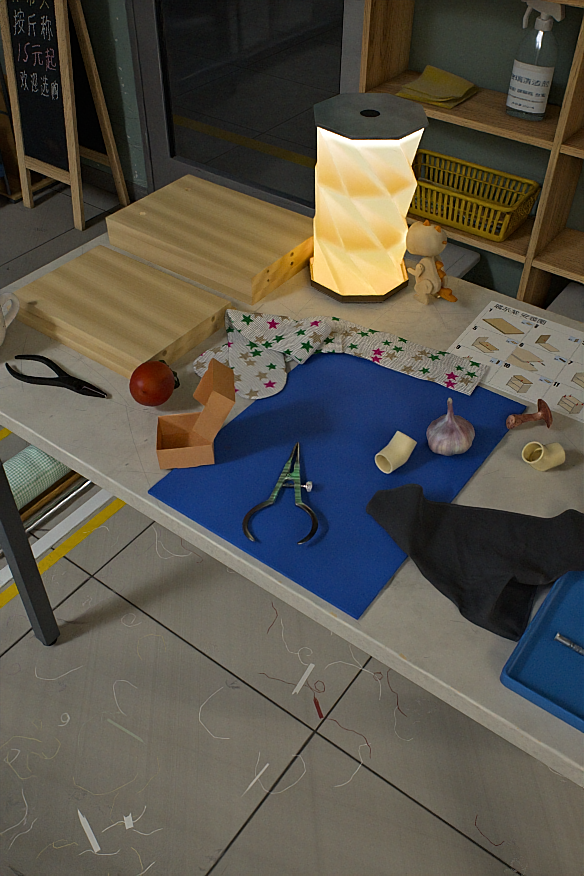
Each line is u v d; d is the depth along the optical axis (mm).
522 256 1934
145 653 1616
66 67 2536
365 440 968
